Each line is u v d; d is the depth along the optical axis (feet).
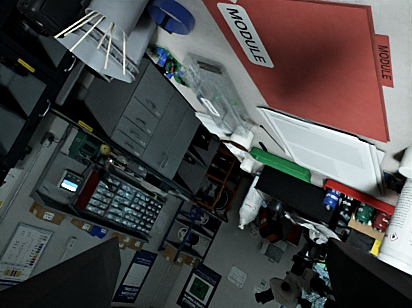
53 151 11.778
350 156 2.382
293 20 1.430
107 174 12.165
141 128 11.854
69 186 12.163
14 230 11.518
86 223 12.964
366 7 1.191
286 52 1.669
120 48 1.928
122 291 17.163
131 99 11.126
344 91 1.710
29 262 12.368
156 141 12.666
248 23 1.617
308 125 2.277
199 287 20.387
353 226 3.176
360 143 2.104
